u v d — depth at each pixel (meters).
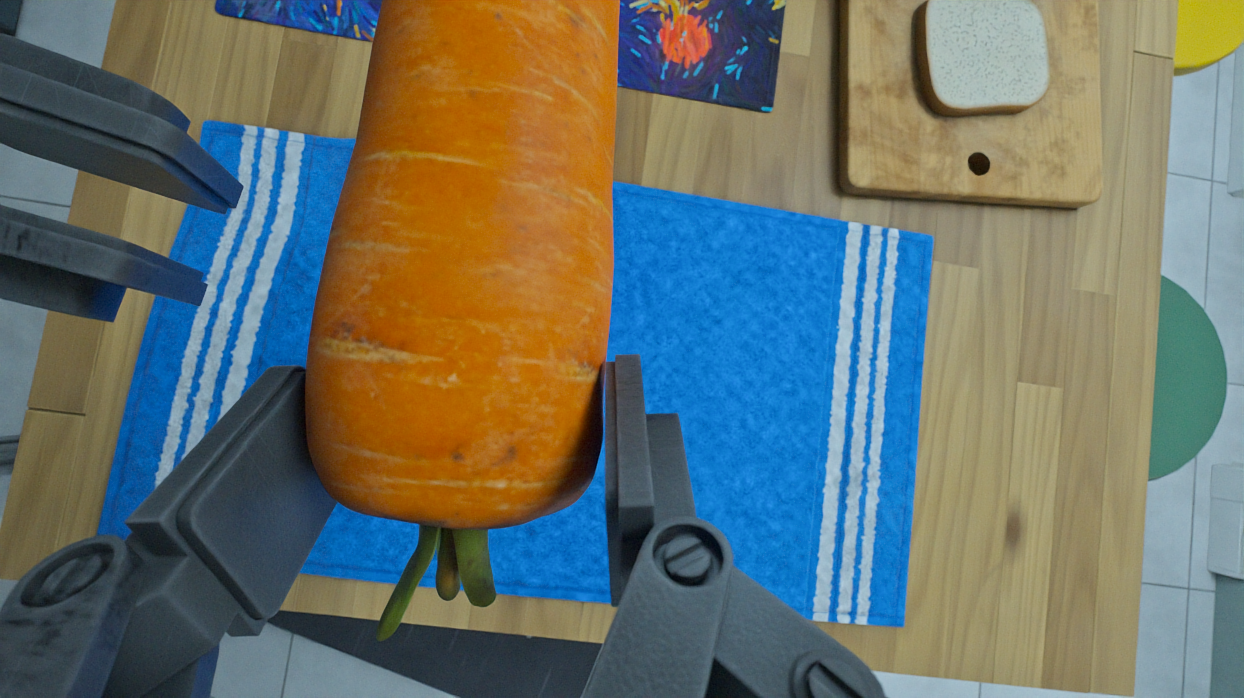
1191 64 0.789
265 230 0.409
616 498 0.074
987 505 0.446
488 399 0.082
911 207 0.457
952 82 0.434
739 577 0.070
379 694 1.248
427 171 0.083
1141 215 0.475
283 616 1.008
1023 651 0.441
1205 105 1.525
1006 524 0.446
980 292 0.458
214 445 0.083
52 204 1.257
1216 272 1.495
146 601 0.070
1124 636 0.449
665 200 0.436
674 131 0.444
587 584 0.412
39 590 0.067
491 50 0.086
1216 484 1.438
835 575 0.428
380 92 0.089
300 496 0.098
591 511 0.415
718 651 0.062
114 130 0.079
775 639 0.063
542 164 0.087
